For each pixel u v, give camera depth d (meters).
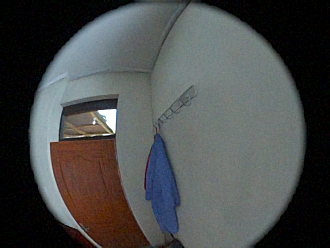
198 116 0.208
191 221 0.219
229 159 0.127
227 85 0.111
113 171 0.592
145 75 0.742
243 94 0.086
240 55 0.053
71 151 0.351
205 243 0.101
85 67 0.326
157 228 0.581
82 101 0.476
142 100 0.707
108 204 0.470
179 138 0.311
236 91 0.097
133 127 0.653
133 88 0.676
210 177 0.172
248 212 0.053
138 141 0.660
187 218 0.250
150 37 0.305
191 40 0.142
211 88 0.150
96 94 0.507
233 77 0.092
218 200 0.135
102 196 0.461
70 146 0.349
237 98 0.099
